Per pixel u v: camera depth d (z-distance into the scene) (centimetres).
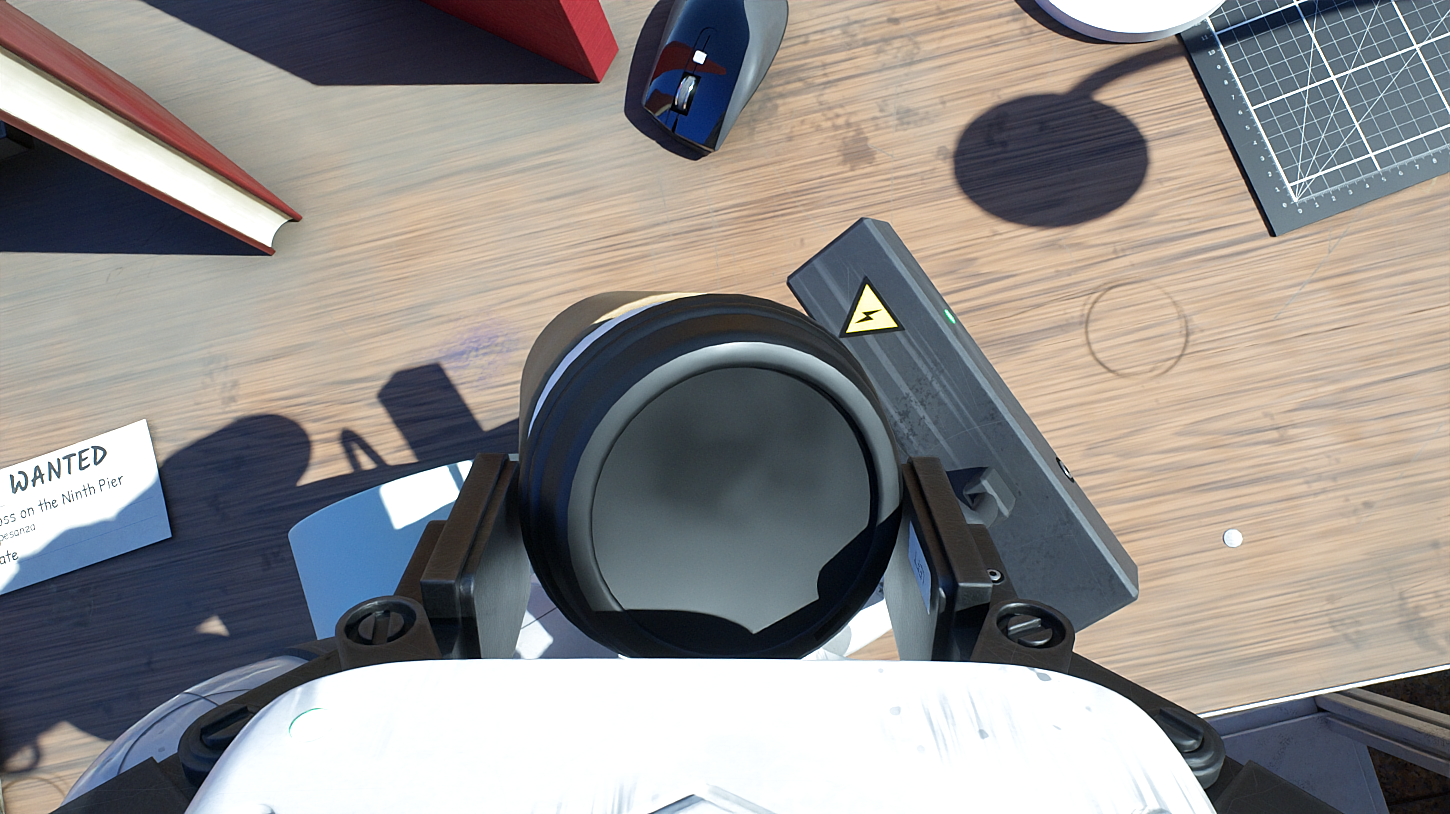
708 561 15.4
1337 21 55.3
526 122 59.7
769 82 58.5
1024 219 55.9
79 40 63.7
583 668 10.2
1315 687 50.9
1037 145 56.4
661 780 8.8
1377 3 55.3
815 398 15.4
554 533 14.6
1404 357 52.7
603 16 55.6
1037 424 54.2
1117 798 8.9
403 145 60.4
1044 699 9.9
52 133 42.7
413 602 13.5
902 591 16.5
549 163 59.2
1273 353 53.5
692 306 15.3
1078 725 9.6
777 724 9.5
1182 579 52.3
